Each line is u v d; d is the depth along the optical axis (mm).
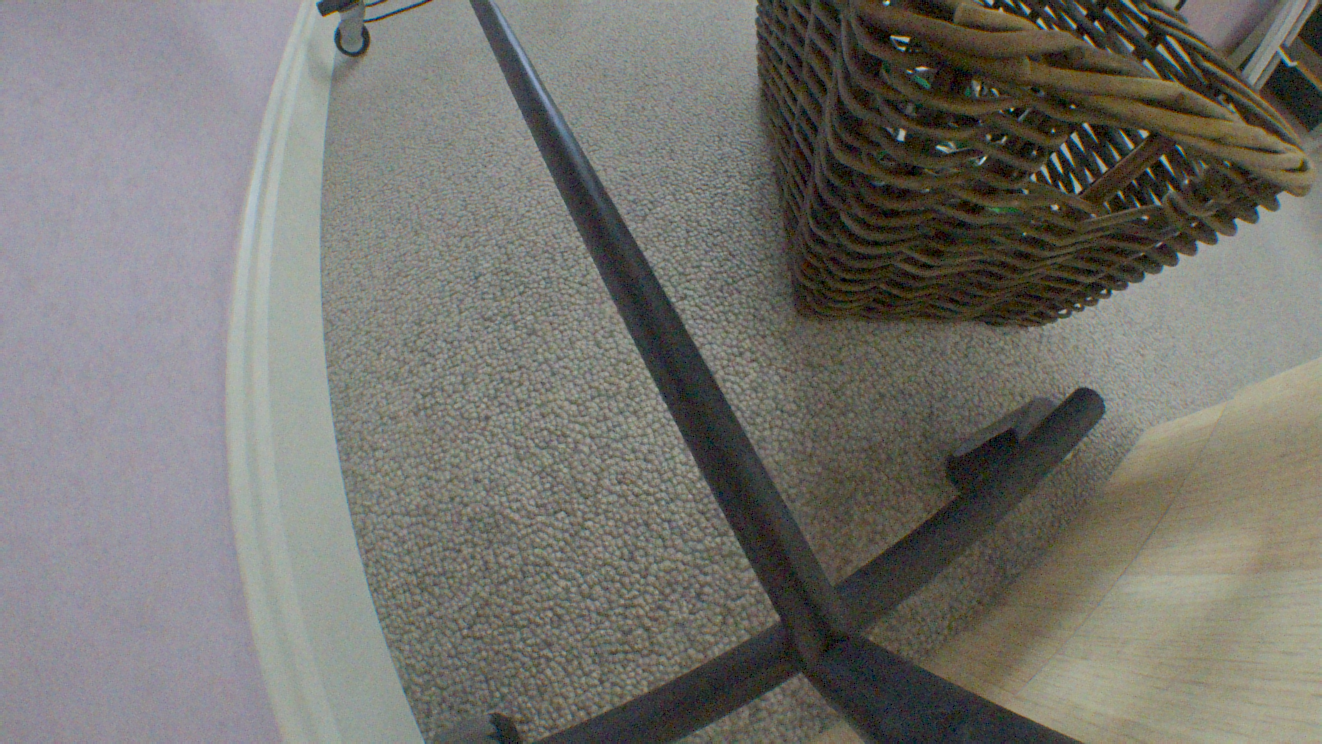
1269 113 126
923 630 246
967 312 310
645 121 428
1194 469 196
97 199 123
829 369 320
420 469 280
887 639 244
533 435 294
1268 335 359
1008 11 334
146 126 161
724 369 317
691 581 259
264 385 227
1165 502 196
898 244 222
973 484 193
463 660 232
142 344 144
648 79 462
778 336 329
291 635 166
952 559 173
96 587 82
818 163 216
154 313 156
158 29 168
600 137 416
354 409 296
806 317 337
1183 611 120
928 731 60
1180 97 101
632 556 265
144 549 111
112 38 126
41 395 82
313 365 291
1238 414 196
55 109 92
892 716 71
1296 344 357
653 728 142
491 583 253
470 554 260
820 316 323
